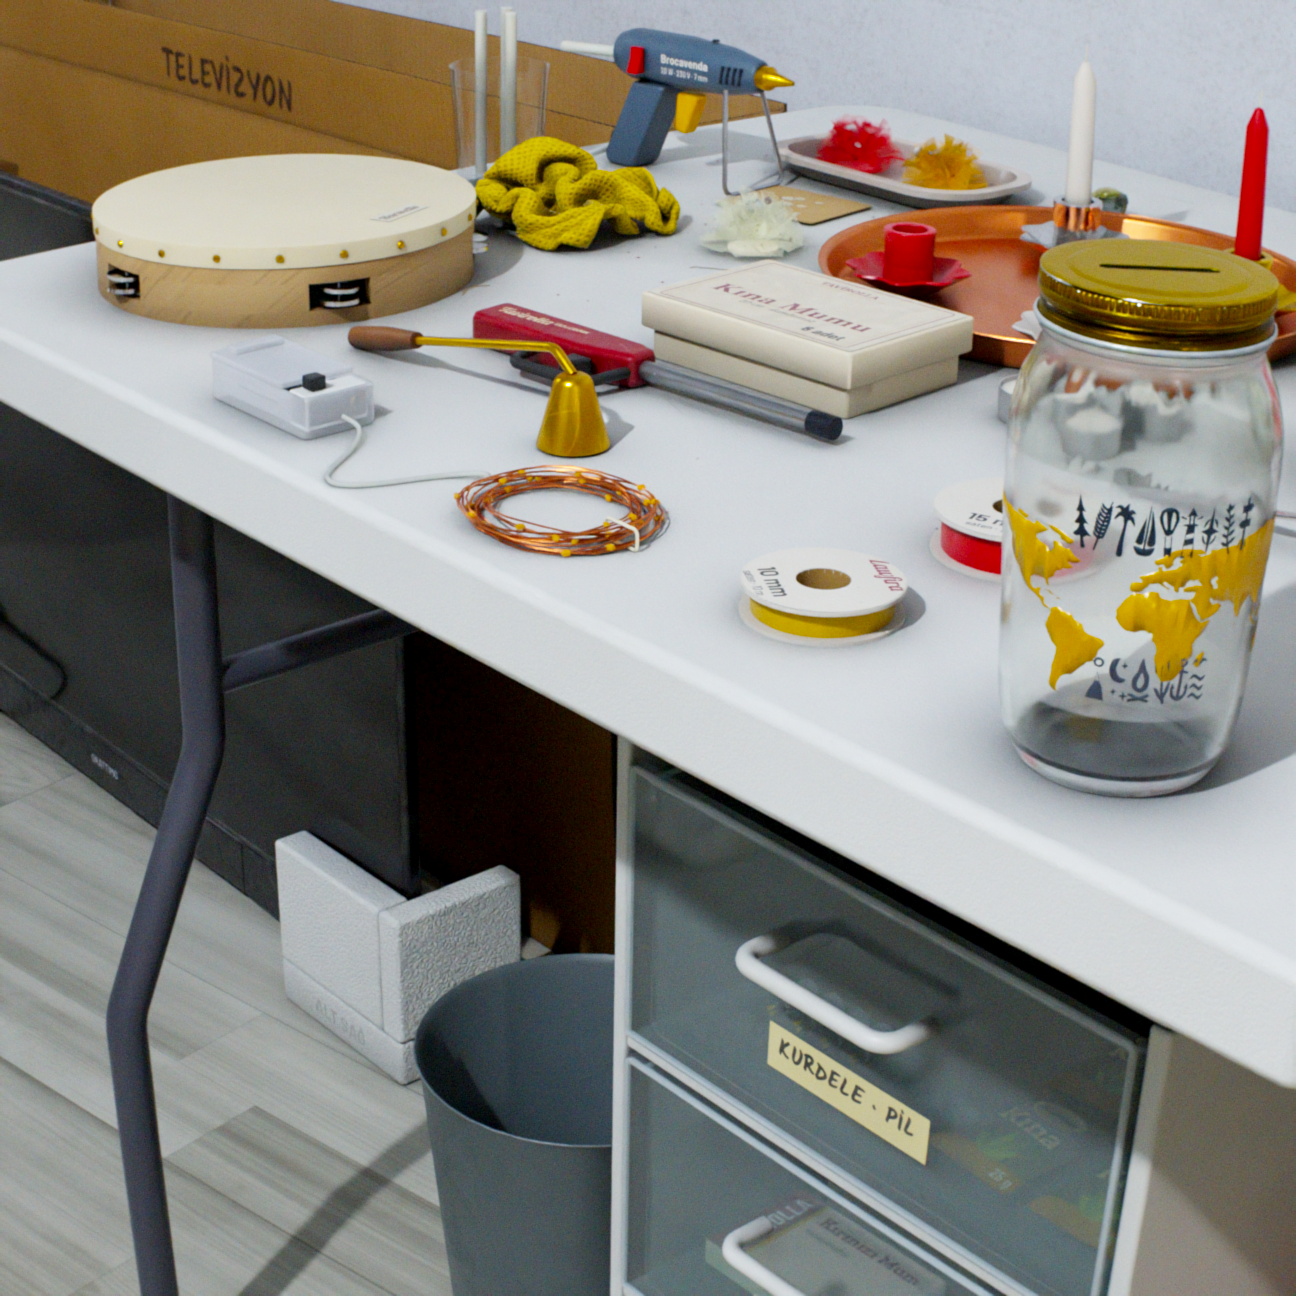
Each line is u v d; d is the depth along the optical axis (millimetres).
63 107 2344
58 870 2169
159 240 1184
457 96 1831
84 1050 1908
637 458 1026
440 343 1098
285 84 2016
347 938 1876
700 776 849
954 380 1122
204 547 1332
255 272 1177
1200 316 685
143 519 2023
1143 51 1548
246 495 1038
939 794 760
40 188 2027
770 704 815
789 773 810
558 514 966
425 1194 1751
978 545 913
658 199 1360
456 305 1226
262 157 1344
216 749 1384
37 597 2232
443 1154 1477
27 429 2156
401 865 1845
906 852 776
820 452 1036
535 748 1999
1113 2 1554
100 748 2212
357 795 1867
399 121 1906
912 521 965
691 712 842
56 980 2001
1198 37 1510
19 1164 1764
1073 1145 1183
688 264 1300
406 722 1789
